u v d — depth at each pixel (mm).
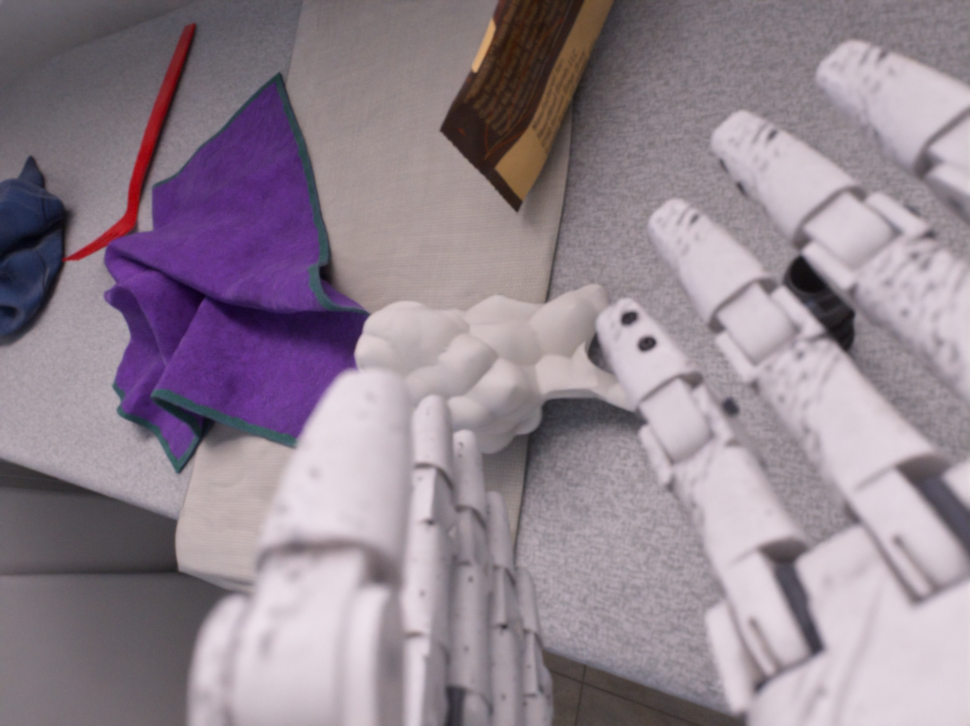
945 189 97
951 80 101
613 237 252
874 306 95
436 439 156
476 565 148
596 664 217
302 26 394
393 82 341
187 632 1027
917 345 88
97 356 425
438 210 301
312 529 57
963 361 80
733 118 128
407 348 217
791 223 111
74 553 900
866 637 65
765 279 112
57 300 473
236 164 386
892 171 207
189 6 491
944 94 99
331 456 64
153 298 333
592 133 270
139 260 344
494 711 137
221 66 441
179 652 1018
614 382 223
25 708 835
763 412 208
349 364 302
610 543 222
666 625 206
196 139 432
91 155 507
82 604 886
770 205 116
